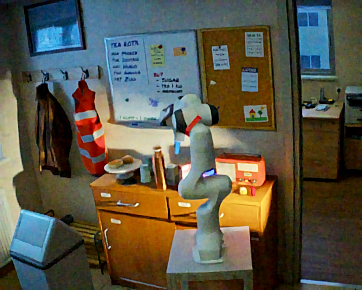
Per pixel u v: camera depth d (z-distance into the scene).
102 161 3.227
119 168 2.978
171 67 2.859
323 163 4.552
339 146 4.626
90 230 3.493
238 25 2.585
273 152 2.754
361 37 4.614
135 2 2.831
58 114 3.404
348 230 3.592
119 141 3.256
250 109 2.713
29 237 2.514
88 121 3.129
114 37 2.966
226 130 2.849
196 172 1.982
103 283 3.257
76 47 3.132
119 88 3.089
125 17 2.900
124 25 2.924
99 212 3.034
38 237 2.480
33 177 3.764
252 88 2.662
